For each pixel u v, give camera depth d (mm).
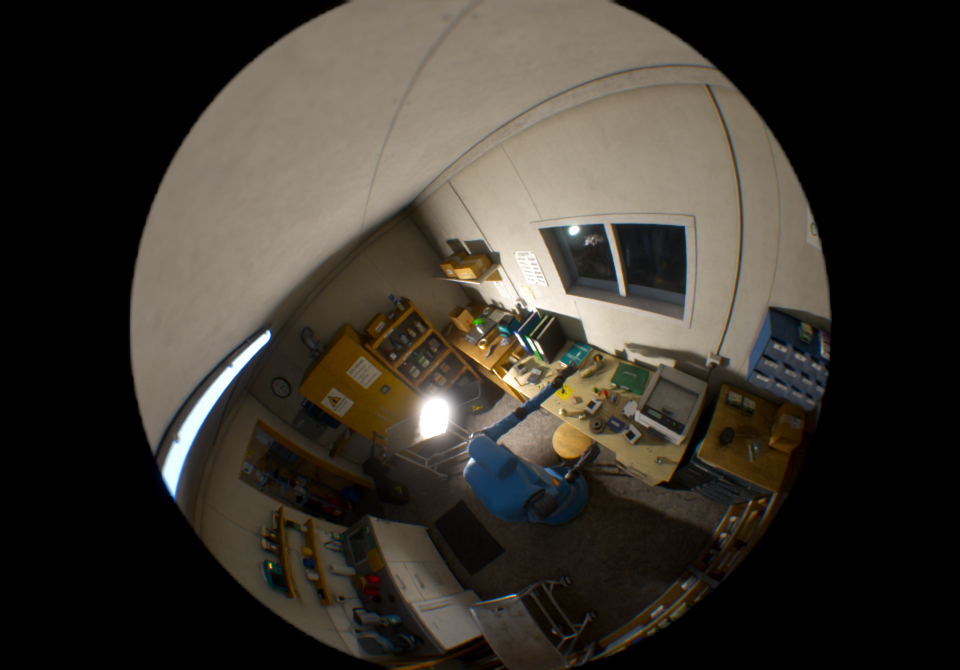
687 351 850
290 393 1939
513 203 1135
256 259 271
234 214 117
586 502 1332
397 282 2449
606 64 168
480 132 657
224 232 117
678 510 761
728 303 490
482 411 2671
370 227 1439
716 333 618
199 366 195
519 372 1847
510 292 2039
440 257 2671
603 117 422
